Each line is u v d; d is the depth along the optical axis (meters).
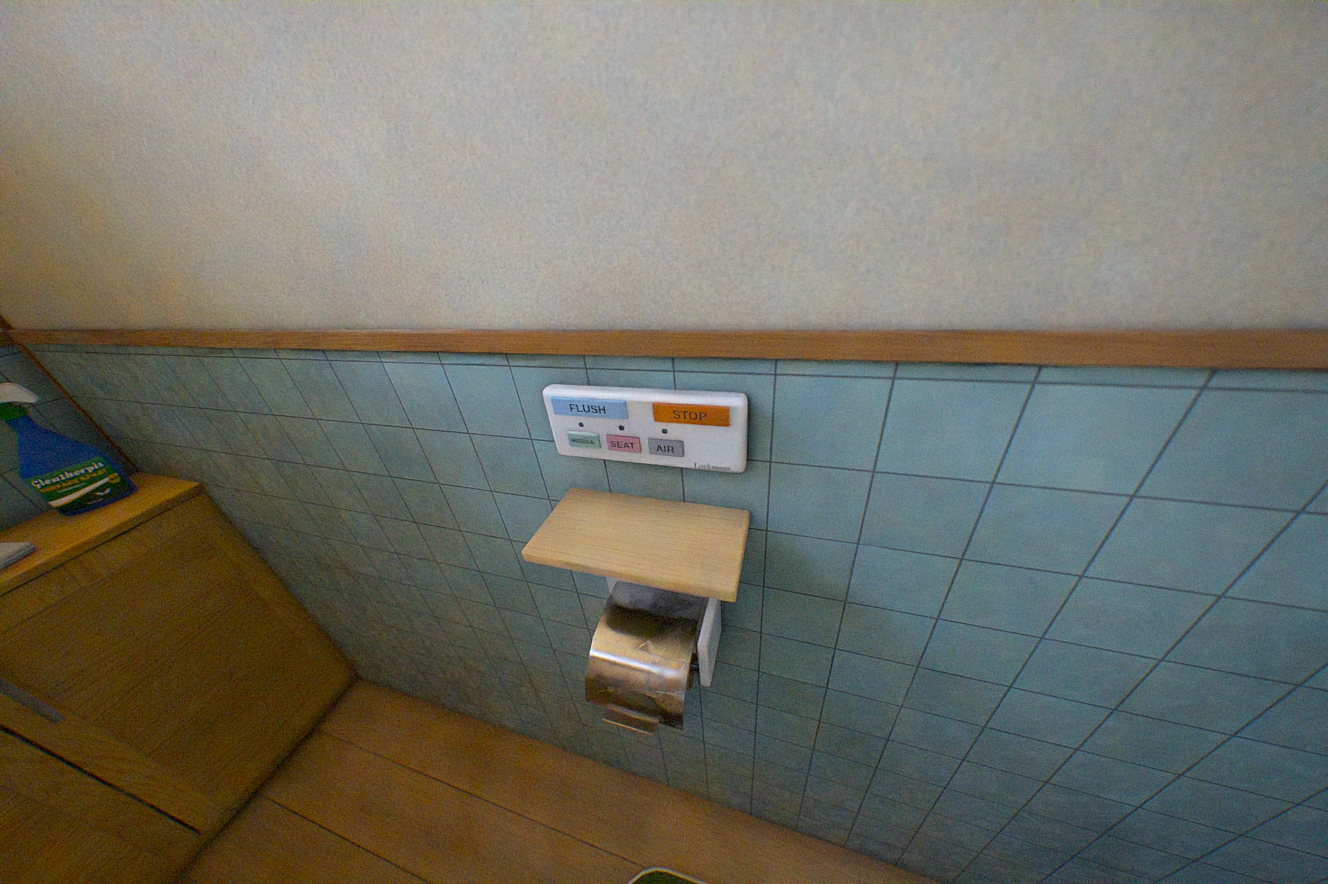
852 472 0.428
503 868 0.943
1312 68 0.224
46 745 0.769
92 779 0.825
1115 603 0.416
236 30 0.387
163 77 0.435
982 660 0.509
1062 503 0.380
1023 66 0.254
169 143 0.477
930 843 0.791
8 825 0.736
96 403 0.883
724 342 0.390
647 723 0.519
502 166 0.378
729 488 0.487
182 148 0.475
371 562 0.885
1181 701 0.453
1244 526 0.344
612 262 0.394
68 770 0.795
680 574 0.422
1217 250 0.270
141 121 0.473
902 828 0.793
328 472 0.744
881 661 0.565
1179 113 0.245
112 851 0.857
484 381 0.515
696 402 0.420
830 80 0.283
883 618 0.522
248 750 1.069
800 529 0.487
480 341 0.477
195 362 0.687
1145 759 0.513
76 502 0.855
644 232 0.371
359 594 0.998
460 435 0.583
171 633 0.916
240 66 0.404
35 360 0.858
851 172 0.305
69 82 0.475
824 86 0.285
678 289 0.389
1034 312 0.316
